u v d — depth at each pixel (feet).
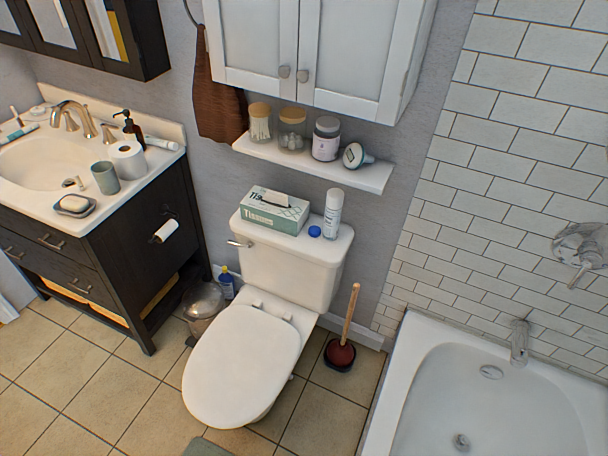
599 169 3.023
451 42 2.926
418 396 5.322
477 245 4.013
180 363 5.972
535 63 2.754
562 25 2.550
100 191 4.301
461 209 3.814
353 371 5.957
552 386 4.540
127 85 4.807
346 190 4.349
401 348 4.769
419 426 5.200
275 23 2.740
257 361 4.476
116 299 4.918
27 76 5.407
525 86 2.875
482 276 4.256
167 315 6.113
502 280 4.169
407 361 4.650
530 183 3.338
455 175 3.602
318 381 5.831
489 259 4.062
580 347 4.302
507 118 3.076
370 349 6.226
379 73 2.646
